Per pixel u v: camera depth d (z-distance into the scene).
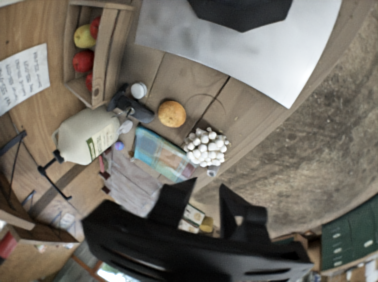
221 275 0.053
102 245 0.066
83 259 1.756
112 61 0.313
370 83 0.419
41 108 0.337
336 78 0.622
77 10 0.217
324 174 1.066
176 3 0.199
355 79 0.512
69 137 0.356
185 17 0.214
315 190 1.212
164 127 0.425
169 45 0.262
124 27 0.259
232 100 0.296
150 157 0.521
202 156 0.317
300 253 0.057
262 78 0.228
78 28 0.248
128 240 0.056
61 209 0.797
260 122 0.295
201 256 0.051
